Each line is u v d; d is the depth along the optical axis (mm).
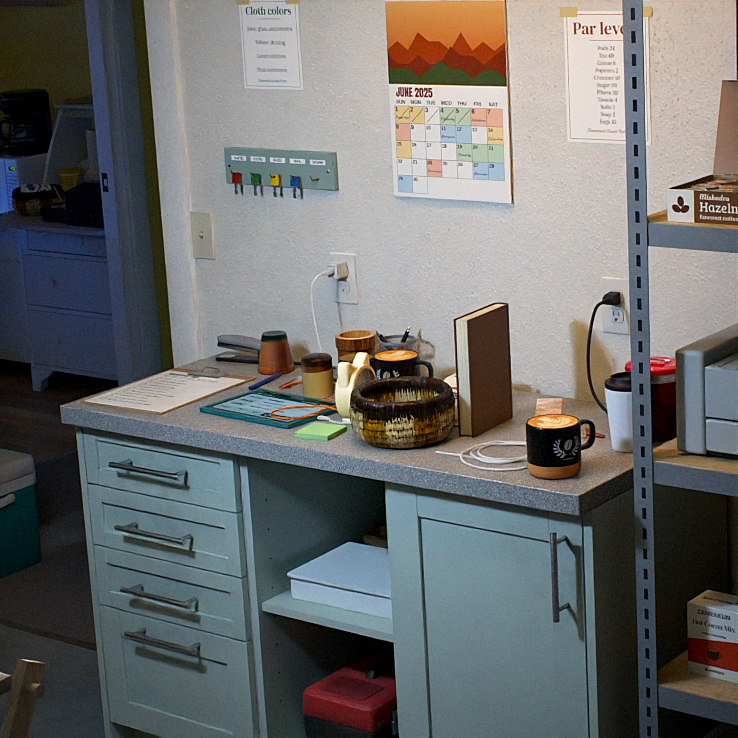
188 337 4618
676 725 3723
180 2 4416
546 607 3505
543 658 3535
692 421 3347
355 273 4271
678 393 3352
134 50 6864
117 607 4225
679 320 3793
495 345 3760
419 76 4036
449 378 3980
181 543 3988
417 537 3647
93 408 4093
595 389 3952
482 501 3531
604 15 3742
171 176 4533
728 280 3707
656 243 3256
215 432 3861
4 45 8227
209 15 4370
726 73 3611
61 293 7669
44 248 7671
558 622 3485
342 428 3803
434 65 4007
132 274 7006
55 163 7850
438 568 3642
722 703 3382
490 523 3531
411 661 3727
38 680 2525
